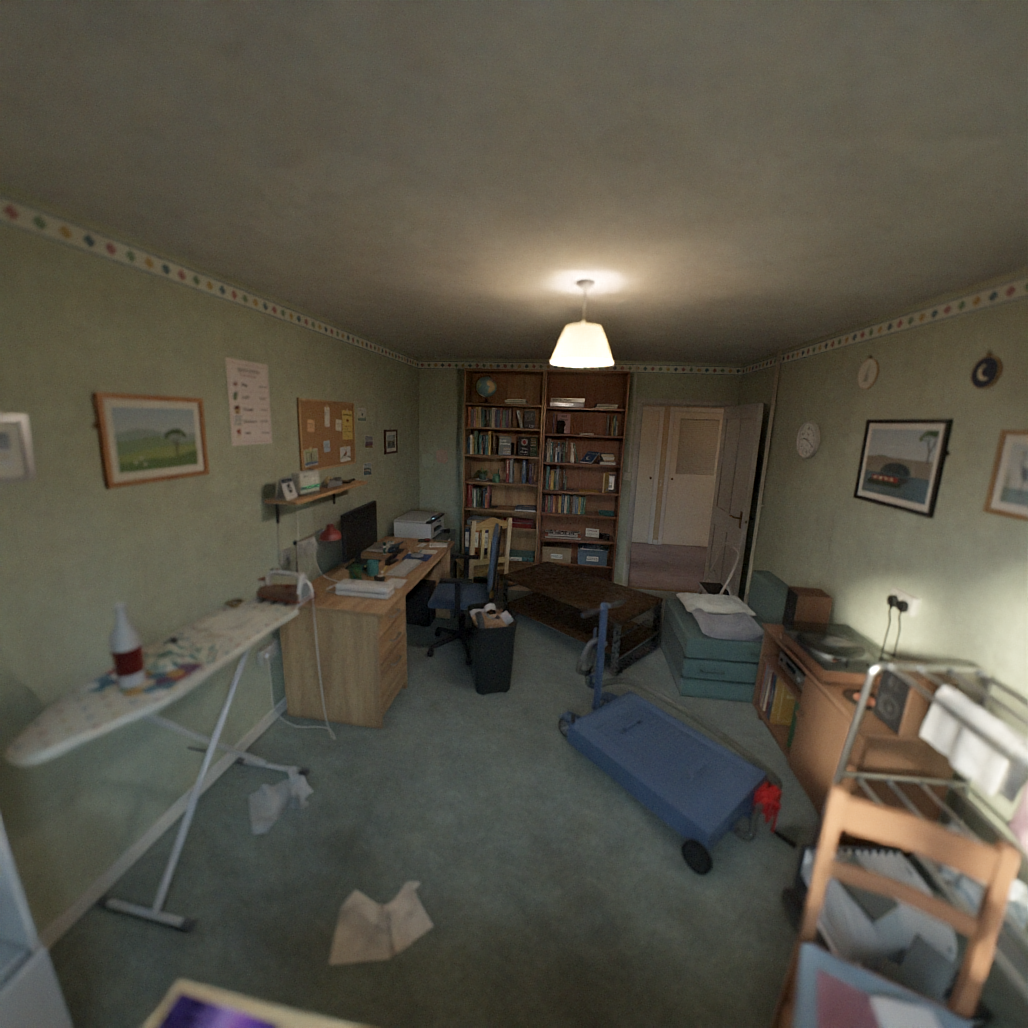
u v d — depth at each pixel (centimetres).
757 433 354.0
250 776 211.6
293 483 243.2
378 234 152.5
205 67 77.1
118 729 160.0
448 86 82.0
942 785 165.5
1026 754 111.8
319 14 66.4
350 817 192.2
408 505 458.8
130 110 88.2
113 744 158.1
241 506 220.0
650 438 638.7
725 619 300.1
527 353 413.3
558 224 140.9
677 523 655.9
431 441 478.5
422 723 256.0
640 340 330.2
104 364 148.6
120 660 135.3
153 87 81.7
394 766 222.7
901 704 162.9
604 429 448.1
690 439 630.8
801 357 311.4
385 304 248.5
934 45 66.0
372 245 162.6
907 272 165.4
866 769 168.6
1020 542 149.6
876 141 91.1
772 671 253.7
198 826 183.2
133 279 156.5
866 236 137.3
